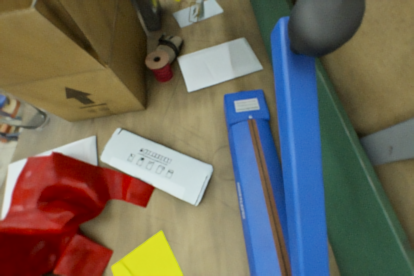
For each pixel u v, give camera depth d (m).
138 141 0.346
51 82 0.277
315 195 0.129
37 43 0.199
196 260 0.276
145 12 0.453
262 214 0.235
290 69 0.121
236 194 0.310
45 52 0.215
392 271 0.170
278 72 0.131
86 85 0.295
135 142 0.344
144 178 0.312
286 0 0.310
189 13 0.497
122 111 0.390
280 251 0.216
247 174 0.265
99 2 0.260
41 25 0.178
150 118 0.389
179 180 0.303
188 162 0.320
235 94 0.326
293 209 0.135
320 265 0.134
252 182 0.256
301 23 0.087
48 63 0.235
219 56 0.428
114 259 0.286
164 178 0.306
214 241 0.284
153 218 0.306
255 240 0.234
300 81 0.122
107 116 0.401
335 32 0.084
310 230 0.132
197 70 0.417
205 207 0.306
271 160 0.266
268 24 0.401
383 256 0.178
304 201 0.130
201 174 0.307
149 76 0.438
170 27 0.507
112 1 0.309
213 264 0.272
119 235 0.300
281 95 0.131
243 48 0.435
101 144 0.373
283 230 0.226
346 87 0.240
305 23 0.086
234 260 0.272
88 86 0.298
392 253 0.168
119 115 0.399
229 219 0.295
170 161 0.321
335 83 0.260
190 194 0.291
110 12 0.295
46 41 0.199
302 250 0.134
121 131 0.361
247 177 0.263
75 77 0.275
